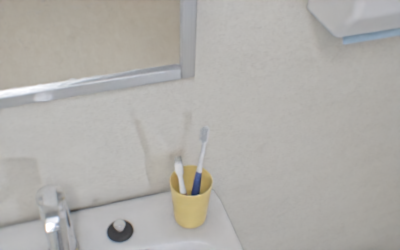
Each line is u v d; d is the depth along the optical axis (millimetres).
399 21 726
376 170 1167
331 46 869
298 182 1104
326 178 1126
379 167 1162
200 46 785
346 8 683
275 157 1022
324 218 1237
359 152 1099
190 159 949
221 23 769
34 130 795
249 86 872
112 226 900
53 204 741
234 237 897
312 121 984
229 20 770
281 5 781
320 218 1231
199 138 919
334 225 1274
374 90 979
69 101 778
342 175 1138
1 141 789
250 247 1221
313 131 1005
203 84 838
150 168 932
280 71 871
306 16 809
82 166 877
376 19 693
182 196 841
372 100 997
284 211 1163
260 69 854
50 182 879
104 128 835
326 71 905
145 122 854
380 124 1056
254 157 1002
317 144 1036
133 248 876
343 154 1086
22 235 890
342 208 1232
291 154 1032
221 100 874
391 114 1045
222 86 853
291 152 1027
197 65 808
